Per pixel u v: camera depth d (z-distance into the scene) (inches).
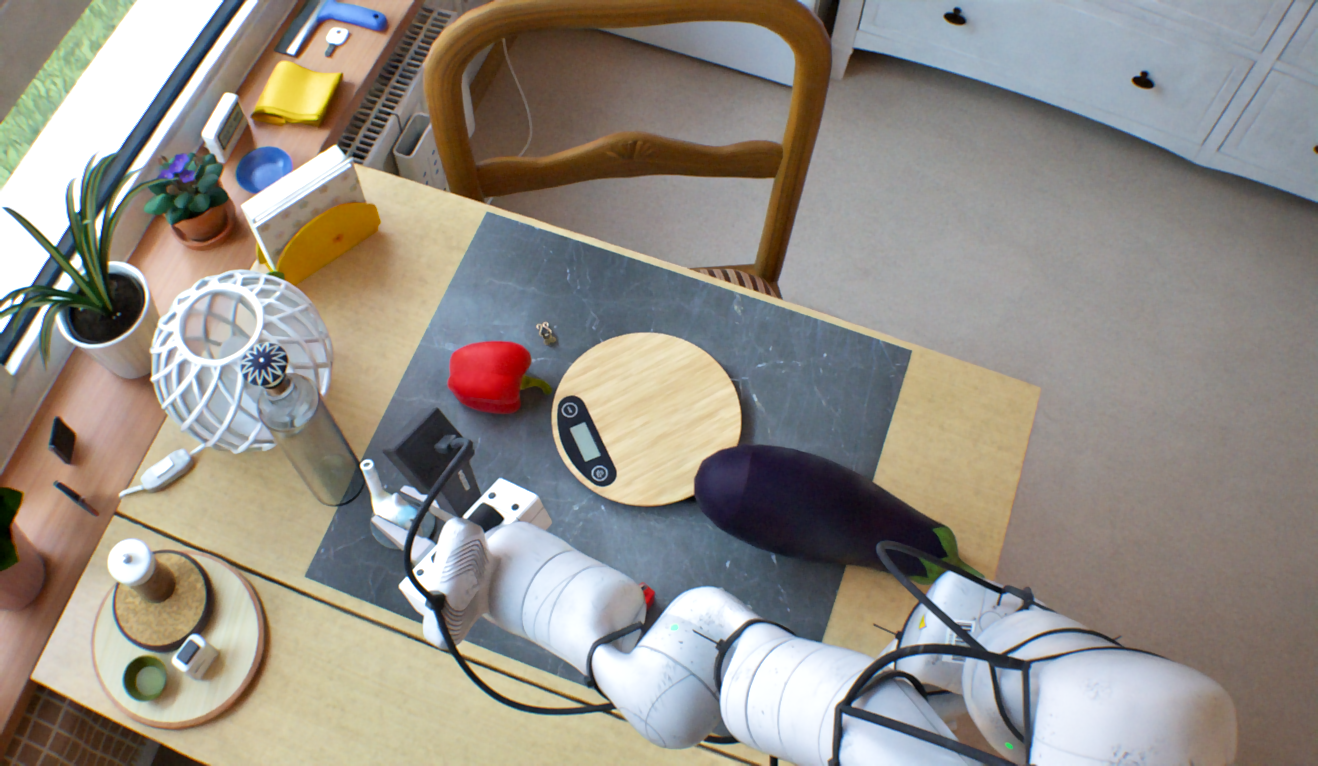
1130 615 77.44
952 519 49.71
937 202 91.52
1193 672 19.12
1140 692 18.41
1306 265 89.88
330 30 70.25
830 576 48.57
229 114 64.94
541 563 31.94
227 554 48.60
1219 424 83.66
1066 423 83.56
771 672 25.81
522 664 46.90
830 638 47.49
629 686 28.42
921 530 46.61
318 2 71.22
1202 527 80.18
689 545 49.08
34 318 58.51
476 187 60.47
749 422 51.49
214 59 65.87
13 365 57.30
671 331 53.34
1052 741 19.36
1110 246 90.13
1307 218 91.90
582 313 53.67
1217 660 76.01
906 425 51.55
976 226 90.64
